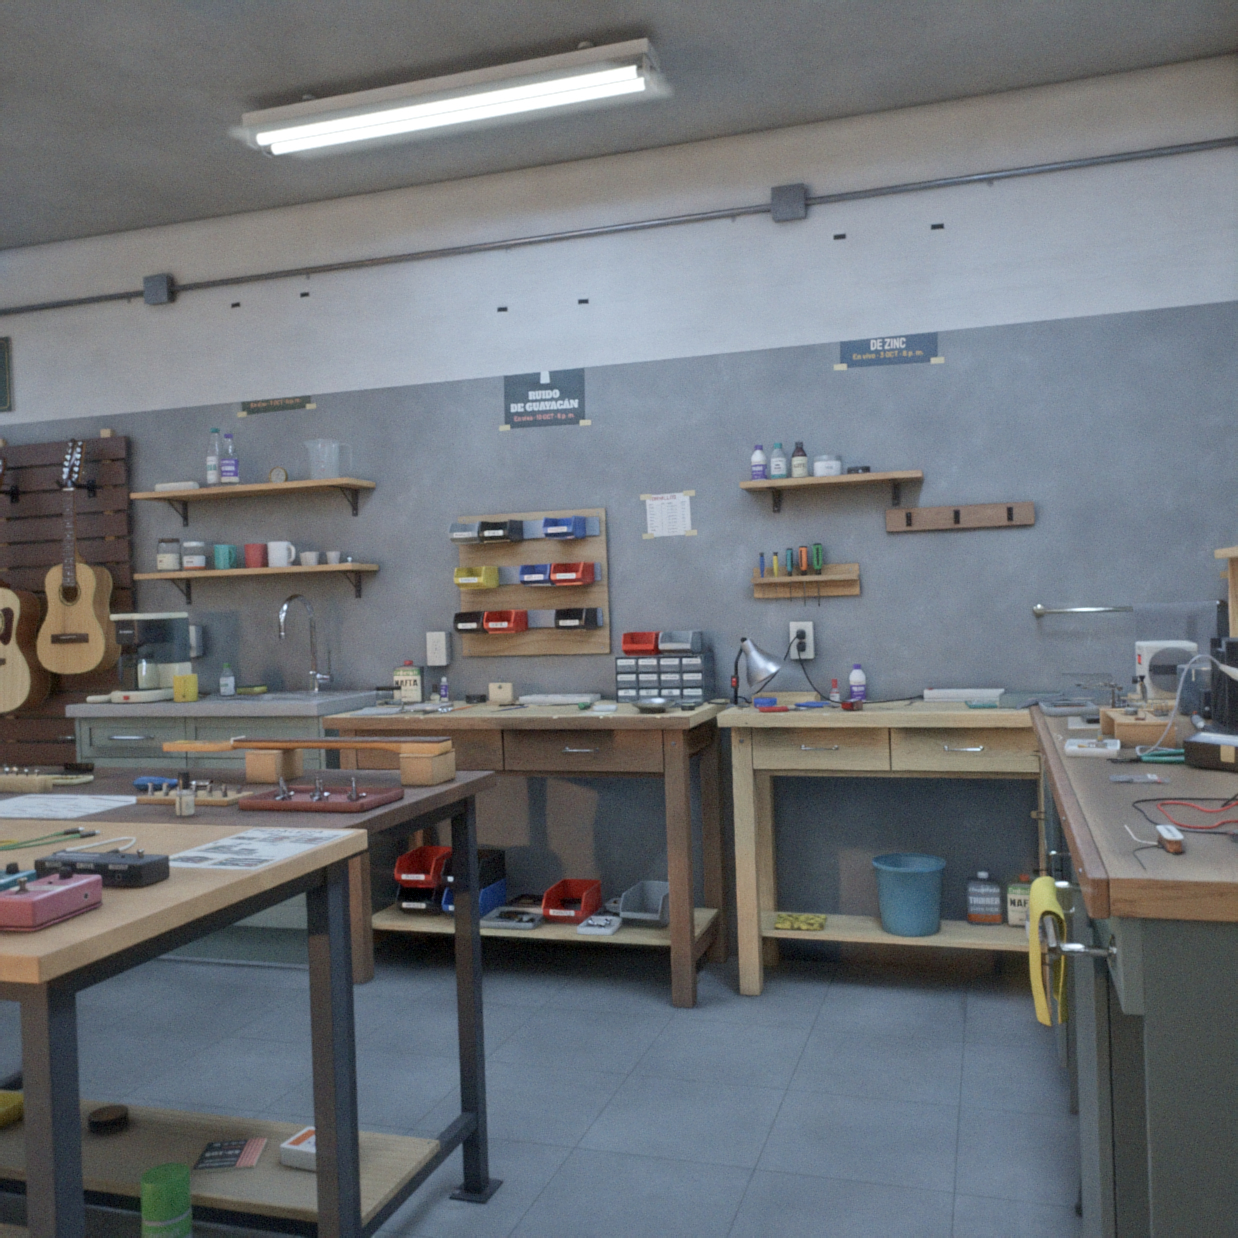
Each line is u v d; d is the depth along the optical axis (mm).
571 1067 2967
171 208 4261
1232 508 3354
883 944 3688
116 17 2906
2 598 4503
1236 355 3341
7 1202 2388
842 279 3672
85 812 2052
